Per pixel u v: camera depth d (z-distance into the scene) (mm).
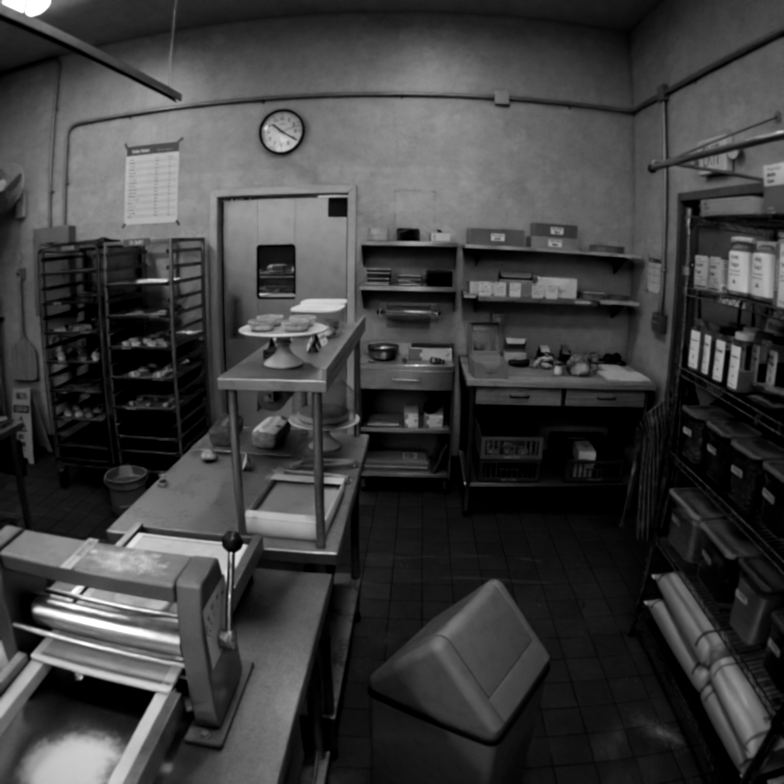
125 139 3946
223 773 767
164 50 3771
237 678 976
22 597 898
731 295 1741
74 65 3801
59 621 888
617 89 3699
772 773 1419
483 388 3534
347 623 2233
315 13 3660
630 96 3704
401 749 1348
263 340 4325
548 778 1648
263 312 4277
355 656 2365
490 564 3144
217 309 4208
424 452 4248
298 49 3753
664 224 3301
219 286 4206
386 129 3872
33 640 911
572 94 3735
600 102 3733
